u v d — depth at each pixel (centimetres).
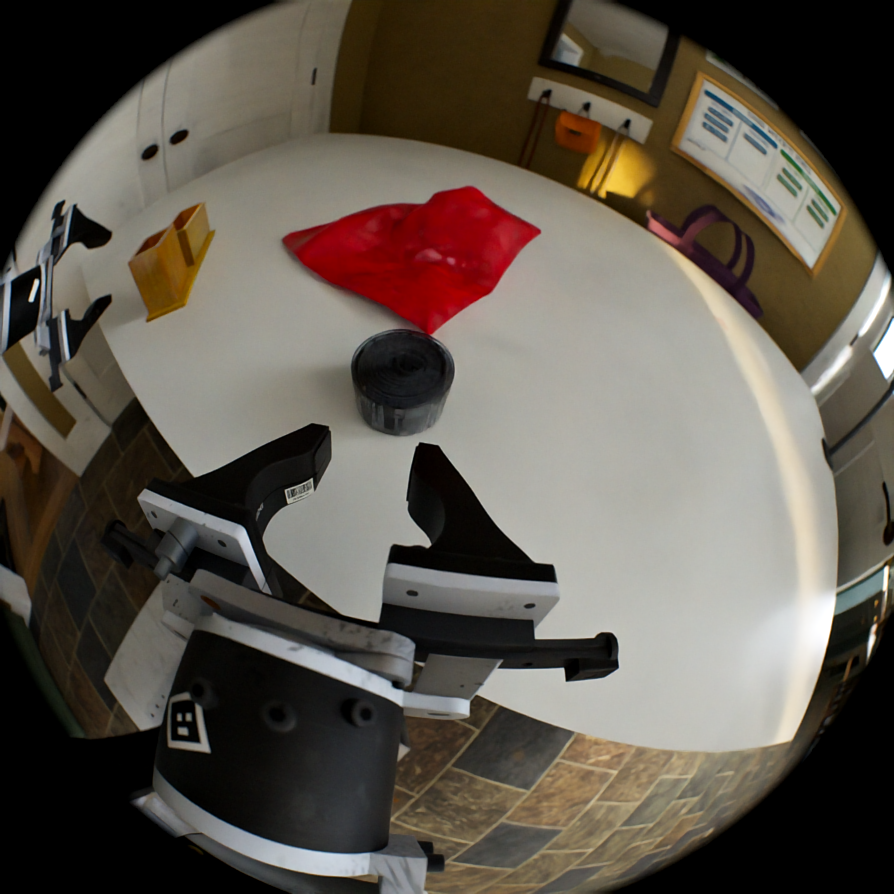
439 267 29.2
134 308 23.4
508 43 41.7
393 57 59.4
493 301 29.2
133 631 29.4
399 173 45.6
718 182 46.9
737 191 43.6
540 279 32.7
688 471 24.0
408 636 7.3
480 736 67.9
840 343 43.6
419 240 28.2
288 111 66.3
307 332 24.2
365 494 19.2
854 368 36.9
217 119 45.5
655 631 17.3
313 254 27.8
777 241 47.2
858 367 34.1
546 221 42.5
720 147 37.4
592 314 31.4
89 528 67.5
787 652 15.7
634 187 73.1
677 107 35.5
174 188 56.1
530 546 19.2
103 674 42.1
